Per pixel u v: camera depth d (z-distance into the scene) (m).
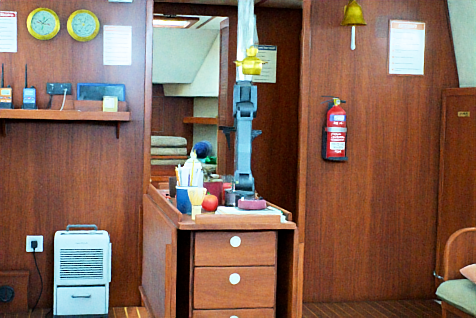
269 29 6.575
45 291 4.476
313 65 4.699
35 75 4.401
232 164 6.579
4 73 4.369
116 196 4.522
